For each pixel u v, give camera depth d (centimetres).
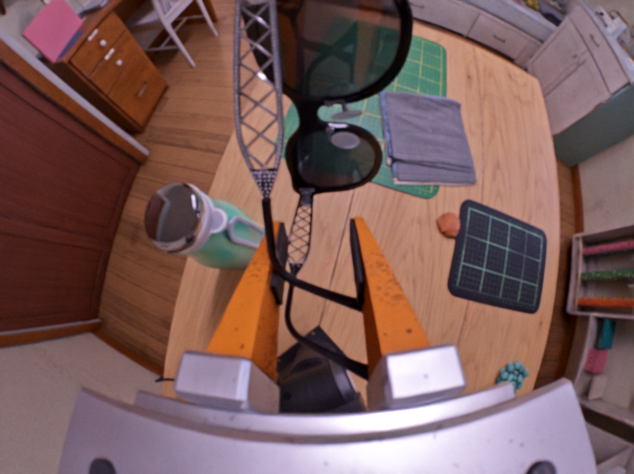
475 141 40.3
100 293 105.5
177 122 126.2
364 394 32.6
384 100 40.1
